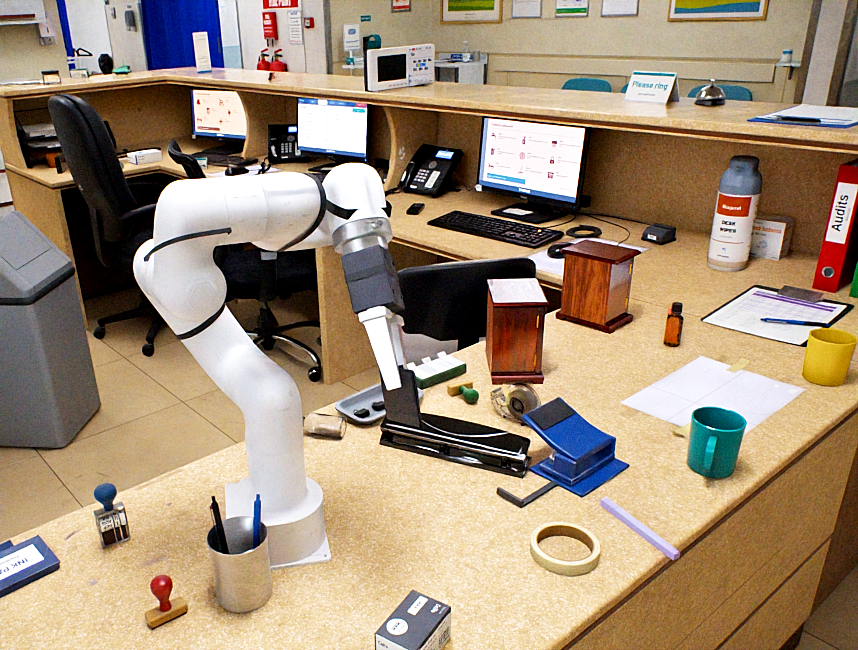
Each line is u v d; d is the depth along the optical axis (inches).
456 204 113.43
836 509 65.84
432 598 36.54
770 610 62.51
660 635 48.13
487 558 41.85
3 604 40.28
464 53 273.33
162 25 367.88
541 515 45.08
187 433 115.53
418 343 91.04
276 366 40.21
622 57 238.06
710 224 94.14
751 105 85.35
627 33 234.66
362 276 36.82
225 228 33.72
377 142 138.56
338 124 135.39
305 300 165.17
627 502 45.84
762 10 202.73
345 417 56.80
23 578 41.24
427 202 115.36
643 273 82.37
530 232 95.19
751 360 62.26
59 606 39.95
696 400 56.61
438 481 48.74
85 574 42.15
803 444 50.84
